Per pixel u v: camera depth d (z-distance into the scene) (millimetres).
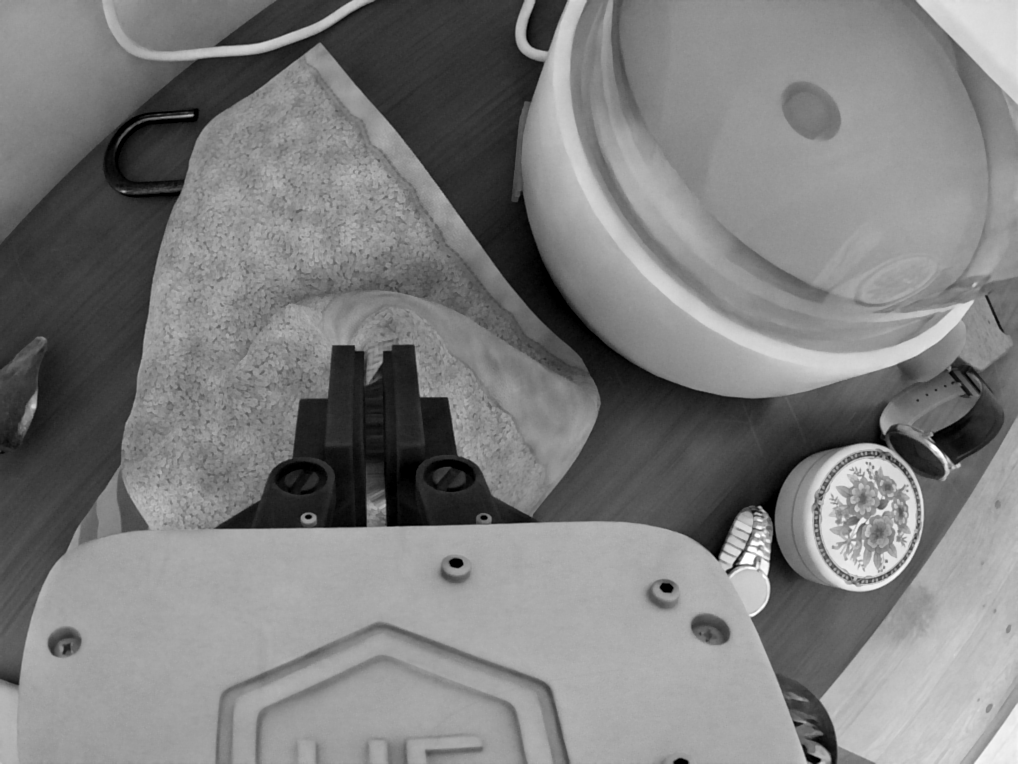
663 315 241
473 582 97
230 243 263
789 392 286
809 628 319
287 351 250
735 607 99
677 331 245
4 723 241
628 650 90
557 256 280
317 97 280
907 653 1195
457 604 94
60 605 85
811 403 335
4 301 292
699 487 322
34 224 299
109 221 305
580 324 326
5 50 229
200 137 288
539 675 85
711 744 79
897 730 1170
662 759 77
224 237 263
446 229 268
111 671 77
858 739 1158
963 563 1237
